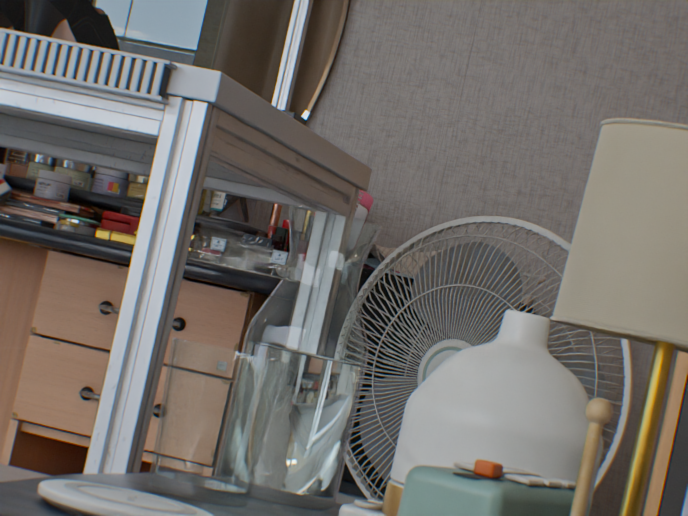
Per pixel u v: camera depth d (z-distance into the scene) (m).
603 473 2.540
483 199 3.479
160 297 2.144
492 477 0.881
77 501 0.938
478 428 1.026
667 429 2.437
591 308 1.166
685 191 1.148
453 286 2.703
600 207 1.181
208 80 2.142
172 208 2.149
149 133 2.162
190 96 2.145
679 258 1.144
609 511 3.381
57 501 0.946
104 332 3.191
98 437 2.146
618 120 1.185
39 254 3.619
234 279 3.115
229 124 2.244
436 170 3.503
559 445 1.030
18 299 3.621
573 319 1.175
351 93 3.552
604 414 0.872
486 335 2.658
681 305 1.141
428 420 1.044
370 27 3.555
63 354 3.204
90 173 3.548
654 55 3.429
